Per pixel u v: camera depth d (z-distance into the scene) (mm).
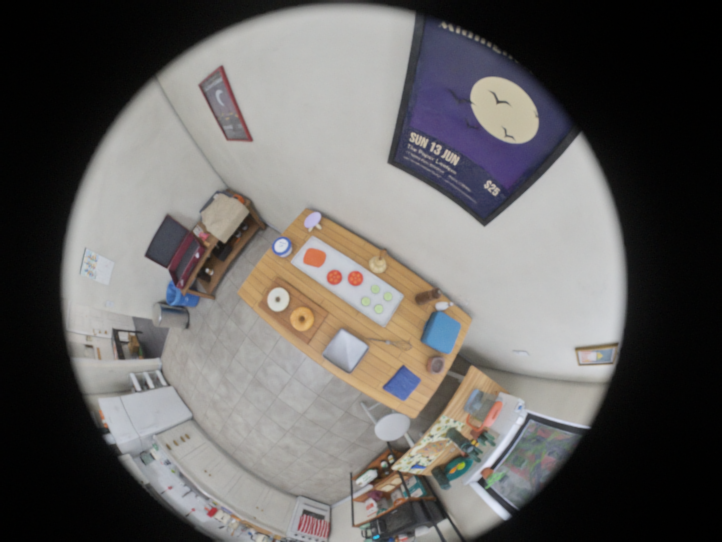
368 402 1380
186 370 1392
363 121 264
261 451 1176
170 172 649
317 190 667
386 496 641
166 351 1430
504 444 384
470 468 437
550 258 178
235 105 272
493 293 467
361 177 461
